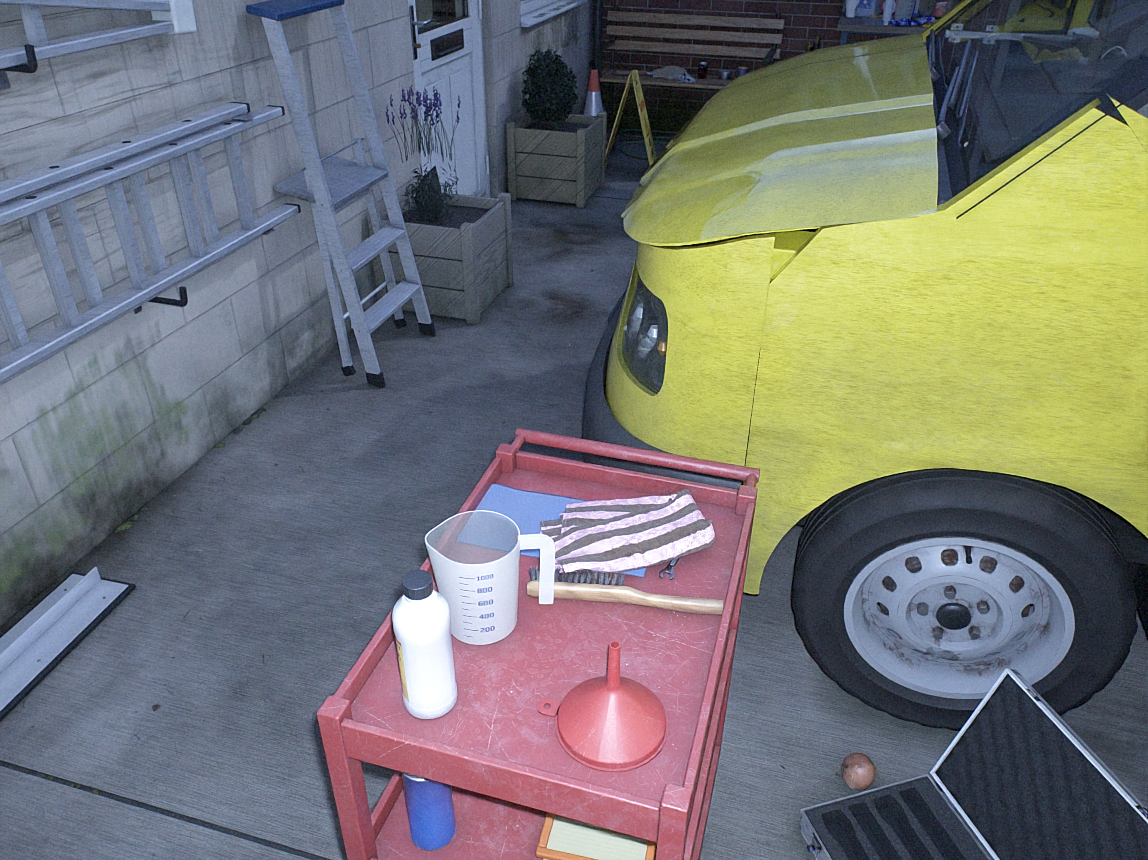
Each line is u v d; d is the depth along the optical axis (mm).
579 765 1054
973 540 1771
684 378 1765
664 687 1155
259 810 1873
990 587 1835
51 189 2143
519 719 1110
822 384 1672
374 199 3462
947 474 1777
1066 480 1614
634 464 1899
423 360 3575
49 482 2388
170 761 1974
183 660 2222
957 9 2919
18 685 2131
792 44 6192
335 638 2287
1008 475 1765
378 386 3382
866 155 1699
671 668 1182
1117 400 1530
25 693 2119
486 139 5002
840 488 1771
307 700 2118
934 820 1818
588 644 1217
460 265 3737
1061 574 1749
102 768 1958
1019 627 1875
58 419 2383
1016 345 1531
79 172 2222
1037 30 2890
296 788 1917
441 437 3094
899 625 1952
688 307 1690
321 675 2183
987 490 1724
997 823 1752
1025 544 1730
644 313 1850
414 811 1224
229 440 3067
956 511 1739
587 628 1243
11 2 1981
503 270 4102
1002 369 1559
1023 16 2879
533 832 1288
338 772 1119
